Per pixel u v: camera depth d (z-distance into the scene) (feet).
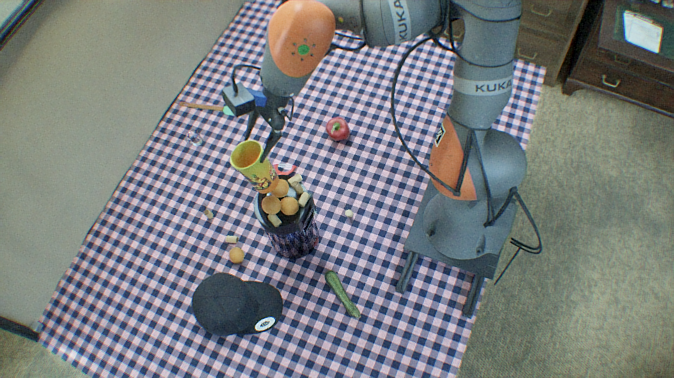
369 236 5.148
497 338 7.238
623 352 6.936
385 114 5.839
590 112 8.967
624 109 8.948
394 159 5.548
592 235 7.851
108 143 5.277
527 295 7.498
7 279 4.395
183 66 6.140
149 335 4.823
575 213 8.056
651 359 6.832
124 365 4.693
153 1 5.187
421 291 4.839
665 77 7.729
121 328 4.874
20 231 4.404
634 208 8.001
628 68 7.975
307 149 5.695
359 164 5.552
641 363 6.825
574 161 8.511
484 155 3.679
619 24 6.711
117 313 4.951
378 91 6.005
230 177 5.603
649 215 7.917
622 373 6.794
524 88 5.878
